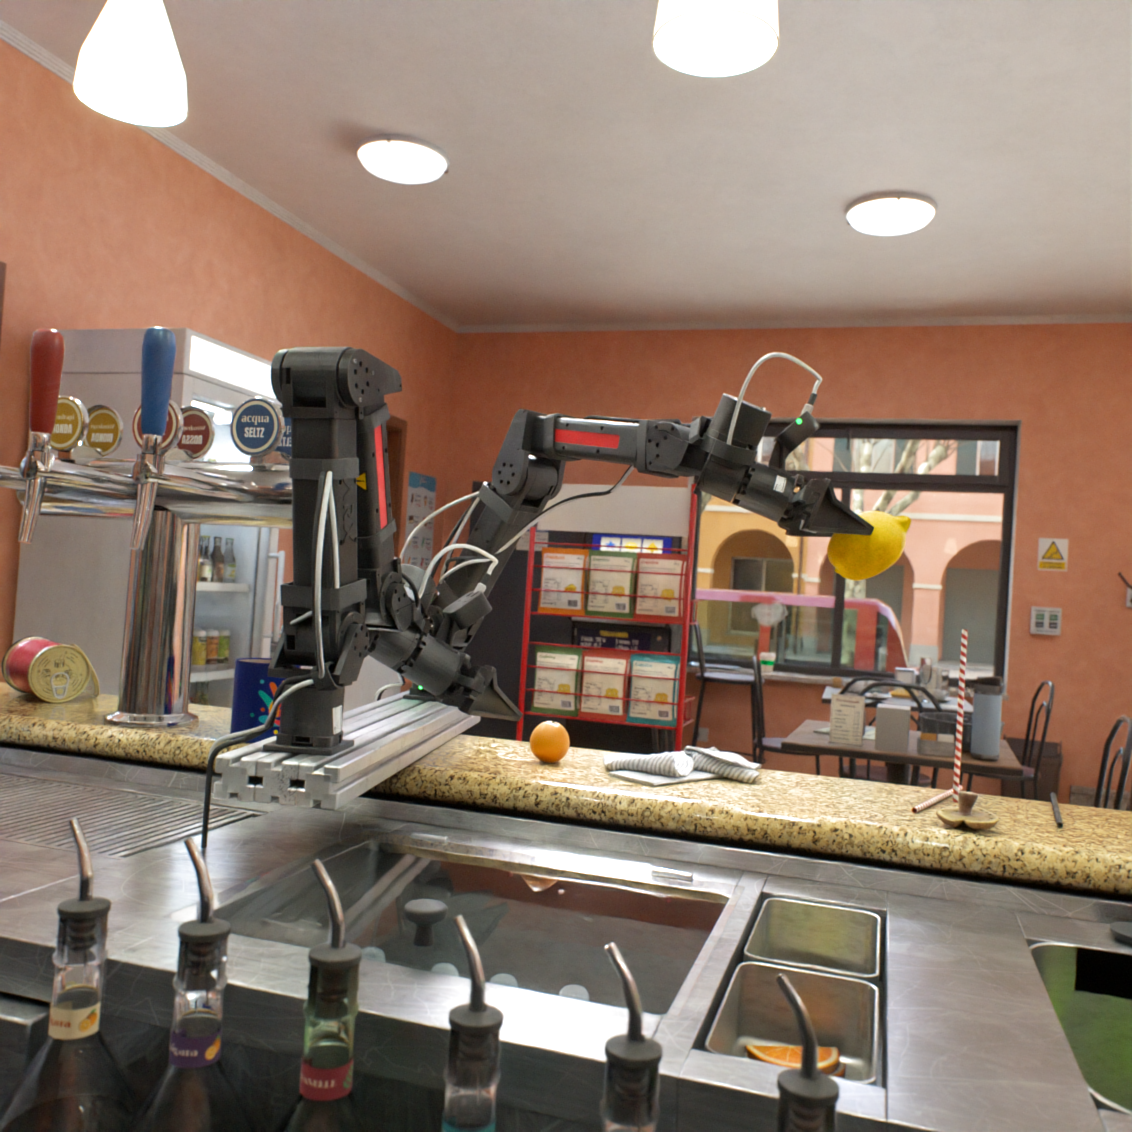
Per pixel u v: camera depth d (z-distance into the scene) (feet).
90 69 4.638
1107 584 18.574
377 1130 2.135
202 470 4.405
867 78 10.917
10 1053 2.321
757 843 3.469
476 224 16.110
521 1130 2.042
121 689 4.457
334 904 1.985
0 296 11.166
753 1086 1.918
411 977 2.333
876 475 20.326
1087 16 9.563
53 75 11.744
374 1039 2.132
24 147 11.415
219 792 3.115
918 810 3.622
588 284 18.875
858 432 20.464
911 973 2.572
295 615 3.347
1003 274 16.860
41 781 4.126
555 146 13.084
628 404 21.416
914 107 11.478
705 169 13.486
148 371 3.683
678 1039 2.099
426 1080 2.093
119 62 4.629
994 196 13.763
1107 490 18.638
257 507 4.297
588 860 3.440
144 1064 2.313
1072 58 10.287
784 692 20.209
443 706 4.744
